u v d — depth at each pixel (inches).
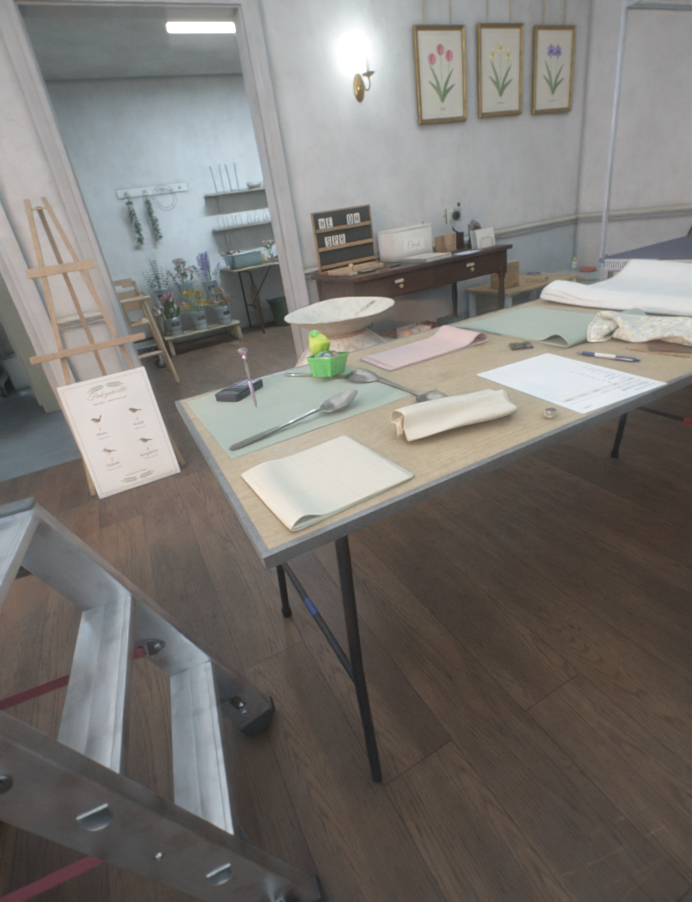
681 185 129.73
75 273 101.09
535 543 64.74
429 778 40.30
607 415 31.95
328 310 88.04
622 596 54.55
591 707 43.69
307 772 42.19
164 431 98.92
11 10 83.29
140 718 49.46
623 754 39.79
